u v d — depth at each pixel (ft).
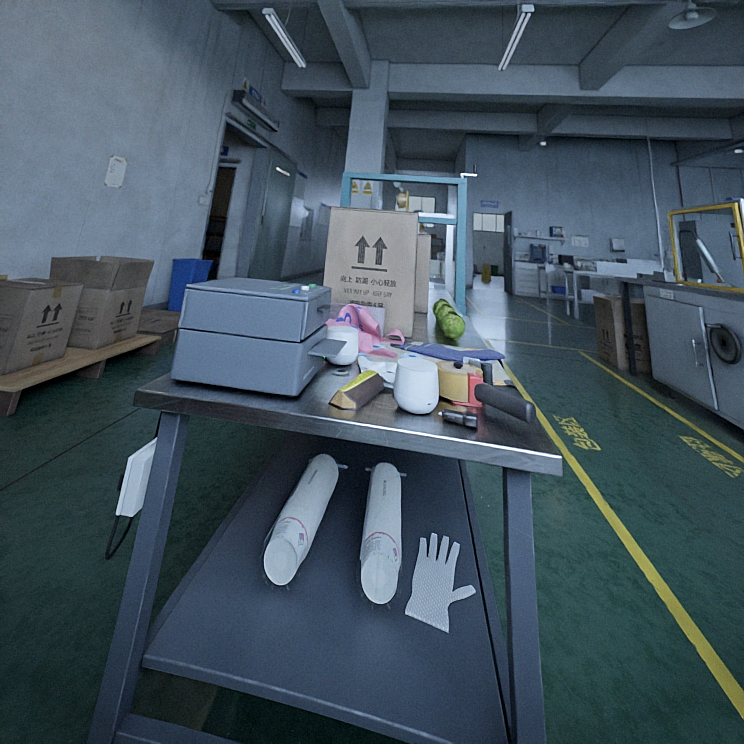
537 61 23.065
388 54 23.700
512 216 32.323
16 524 4.195
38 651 3.078
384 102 23.642
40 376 6.895
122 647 2.198
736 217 7.824
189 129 15.850
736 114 28.481
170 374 2.571
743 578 4.394
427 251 6.302
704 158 34.430
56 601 3.425
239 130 20.187
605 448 6.833
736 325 7.712
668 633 3.643
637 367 11.880
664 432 7.764
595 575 4.126
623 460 6.493
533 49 21.775
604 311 12.886
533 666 1.954
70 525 4.197
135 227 13.121
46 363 7.512
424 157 49.698
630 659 3.374
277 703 2.821
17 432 5.866
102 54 11.516
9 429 5.938
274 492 3.648
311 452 4.360
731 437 7.920
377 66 24.352
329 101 32.541
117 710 2.140
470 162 37.104
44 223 10.005
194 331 2.617
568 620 3.612
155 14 13.633
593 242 33.815
